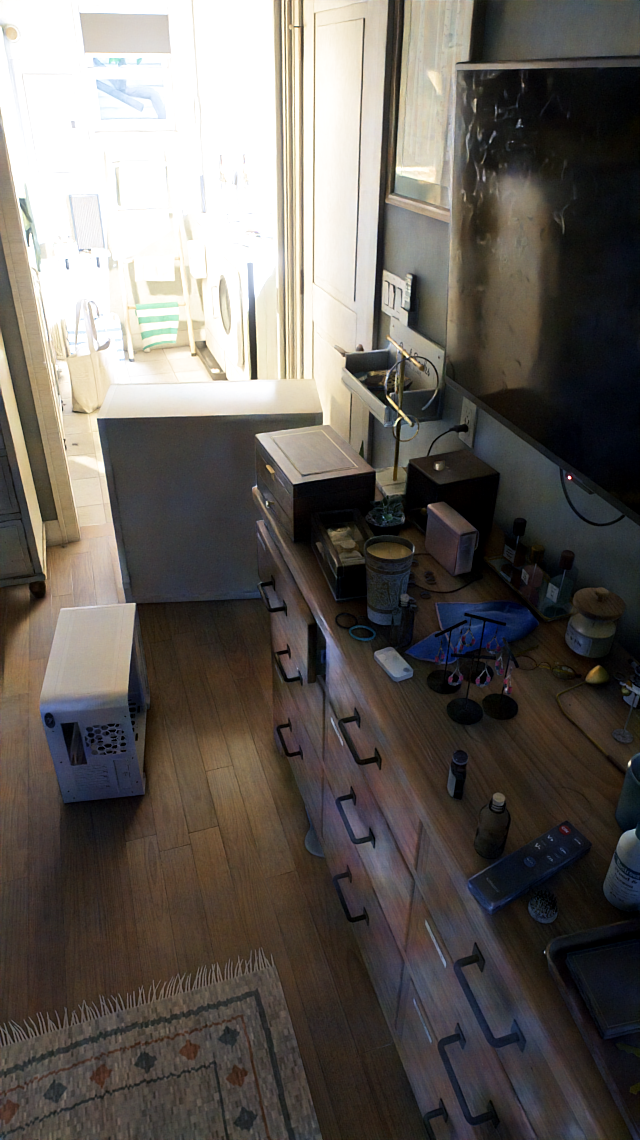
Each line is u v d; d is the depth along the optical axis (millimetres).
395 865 1315
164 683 2541
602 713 1211
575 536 1487
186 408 2588
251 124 5029
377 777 1335
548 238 1114
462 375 1476
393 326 2134
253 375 4407
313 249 2771
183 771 2218
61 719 1935
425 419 1951
